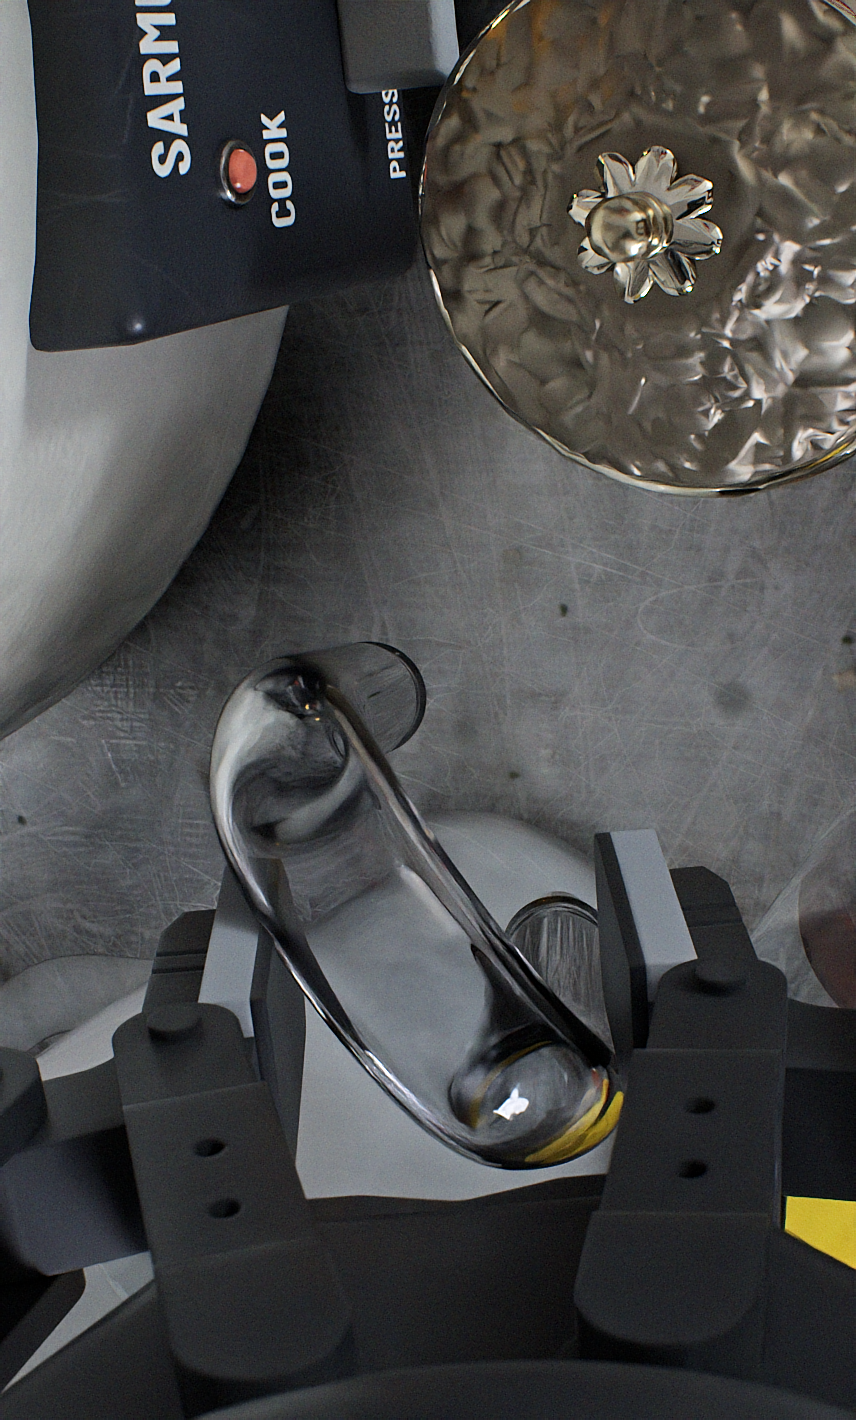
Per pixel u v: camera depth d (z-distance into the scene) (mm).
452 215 342
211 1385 116
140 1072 168
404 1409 84
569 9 316
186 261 347
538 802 513
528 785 512
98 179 329
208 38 344
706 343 323
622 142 313
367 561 508
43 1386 128
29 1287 171
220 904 203
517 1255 139
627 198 301
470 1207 147
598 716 495
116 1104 173
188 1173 142
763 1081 147
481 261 340
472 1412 83
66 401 372
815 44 301
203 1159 144
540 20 321
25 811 594
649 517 468
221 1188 140
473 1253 140
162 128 334
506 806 518
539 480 477
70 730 574
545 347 340
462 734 515
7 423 355
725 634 471
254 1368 116
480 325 348
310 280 391
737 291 315
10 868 606
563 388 344
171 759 561
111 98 323
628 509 470
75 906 600
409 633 510
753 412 331
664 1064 151
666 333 324
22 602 406
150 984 196
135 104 327
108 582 443
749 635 468
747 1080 148
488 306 345
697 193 308
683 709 484
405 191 424
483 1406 83
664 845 501
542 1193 148
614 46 313
